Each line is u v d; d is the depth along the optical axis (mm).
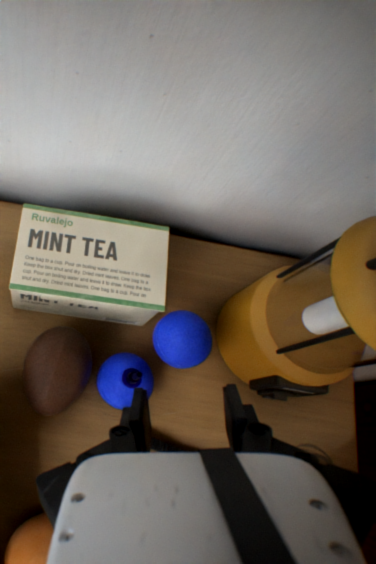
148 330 406
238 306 373
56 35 252
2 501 348
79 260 340
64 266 337
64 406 338
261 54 244
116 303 334
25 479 355
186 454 171
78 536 136
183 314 343
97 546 129
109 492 153
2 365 380
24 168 389
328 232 416
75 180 395
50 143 349
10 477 354
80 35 250
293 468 153
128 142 334
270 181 353
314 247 448
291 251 464
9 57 273
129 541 128
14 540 302
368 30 222
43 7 237
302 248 454
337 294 252
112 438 203
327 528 124
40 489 186
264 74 256
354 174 330
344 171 328
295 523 127
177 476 155
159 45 248
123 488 153
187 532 127
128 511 141
